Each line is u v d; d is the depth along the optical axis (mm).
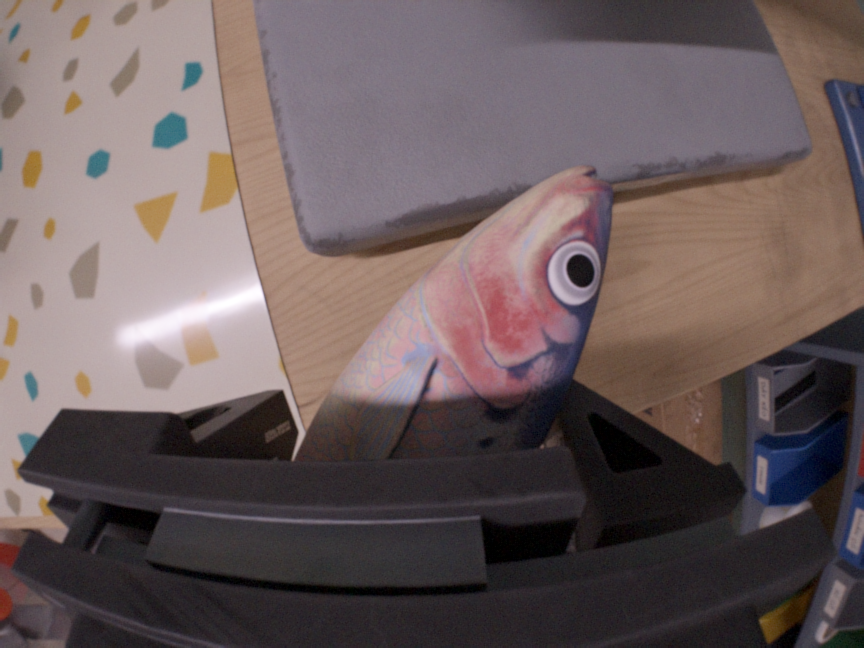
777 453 446
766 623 465
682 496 62
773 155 136
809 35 167
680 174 138
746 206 181
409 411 74
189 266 175
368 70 127
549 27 126
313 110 128
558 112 130
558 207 76
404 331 79
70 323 175
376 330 87
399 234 144
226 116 169
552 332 77
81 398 180
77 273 172
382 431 76
